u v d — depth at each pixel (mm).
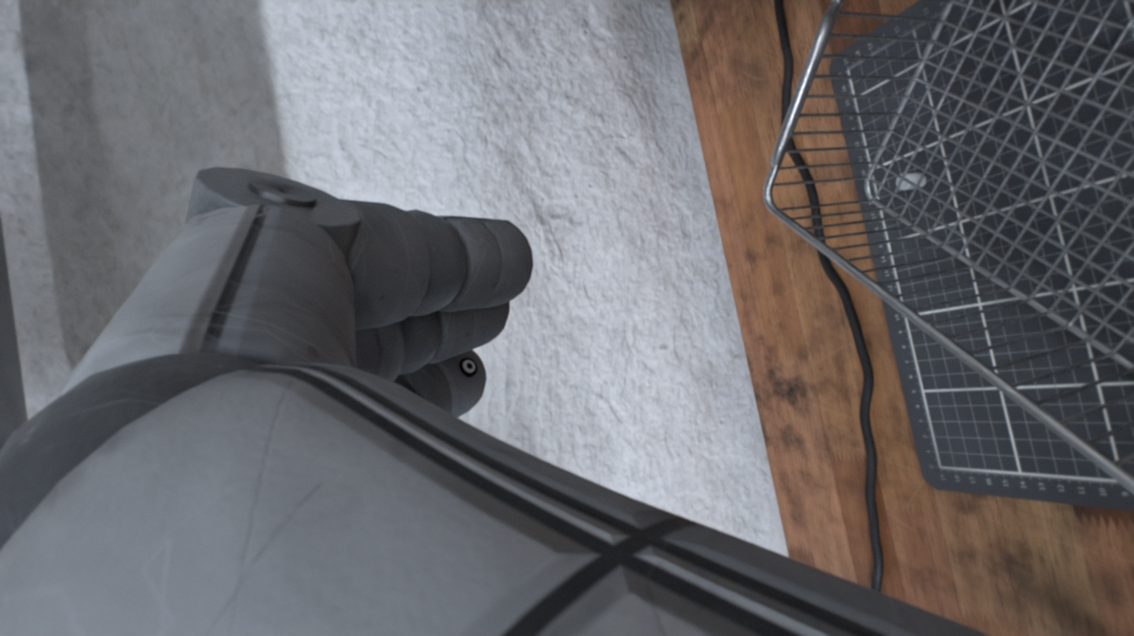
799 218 374
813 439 518
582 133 588
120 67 442
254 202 53
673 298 600
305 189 62
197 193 53
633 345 579
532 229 550
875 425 463
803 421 525
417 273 67
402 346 87
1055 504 361
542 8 588
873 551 472
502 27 563
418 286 68
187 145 450
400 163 502
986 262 372
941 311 401
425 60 522
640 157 609
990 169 347
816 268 490
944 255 394
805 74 295
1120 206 311
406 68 515
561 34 593
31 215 406
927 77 388
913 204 390
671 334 596
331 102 493
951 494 417
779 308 531
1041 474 362
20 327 396
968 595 416
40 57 421
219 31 470
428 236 71
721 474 601
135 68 445
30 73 417
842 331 477
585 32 605
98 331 413
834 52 448
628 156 604
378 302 64
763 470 615
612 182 591
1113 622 343
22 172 407
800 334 515
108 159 430
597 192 583
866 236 447
